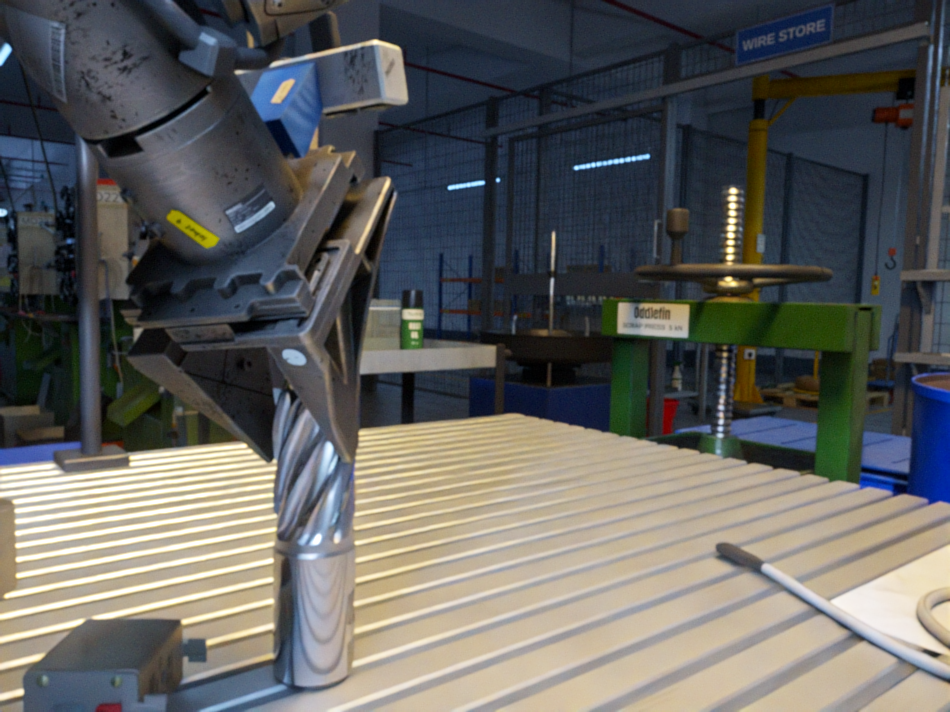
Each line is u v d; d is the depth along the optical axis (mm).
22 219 5578
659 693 341
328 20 334
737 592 461
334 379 312
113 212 4043
